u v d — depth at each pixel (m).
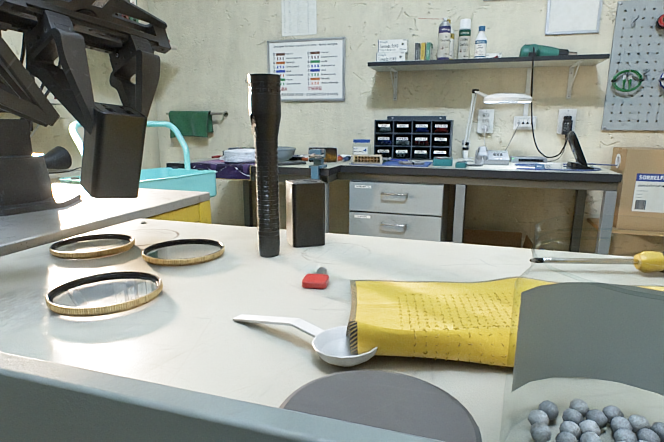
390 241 0.554
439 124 2.423
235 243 0.541
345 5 2.447
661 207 1.994
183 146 1.787
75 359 0.274
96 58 2.447
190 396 0.153
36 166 0.735
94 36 0.411
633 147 2.140
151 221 0.660
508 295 0.368
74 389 0.159
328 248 0.522
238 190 2.873
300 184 0.508
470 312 0.336
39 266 0.451
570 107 2.230
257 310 0.347
